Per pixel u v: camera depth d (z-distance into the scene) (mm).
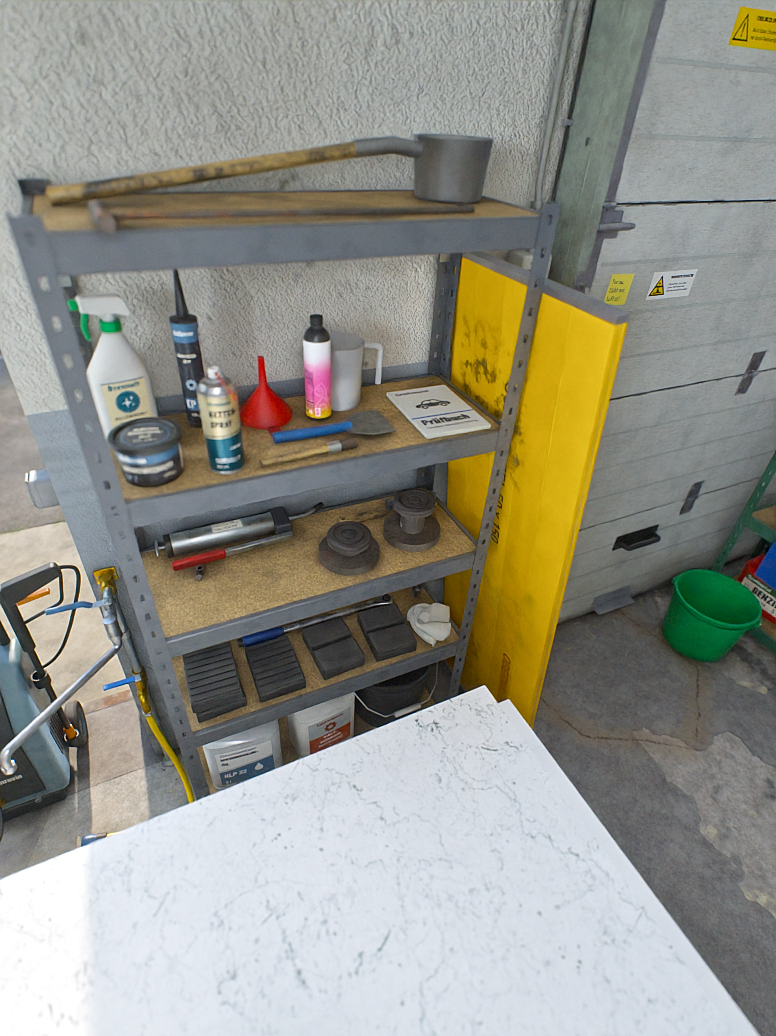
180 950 842
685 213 1382
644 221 1344
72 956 830
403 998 810
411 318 1297
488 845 981
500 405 1251
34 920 863
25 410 1065
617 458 1848
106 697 1981
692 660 2239
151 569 1278
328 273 1158
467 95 1071
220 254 751
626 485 1961
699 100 1220
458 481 1568
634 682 2140
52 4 779
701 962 863
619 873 955
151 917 874
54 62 812
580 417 1019
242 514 1412
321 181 1053
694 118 1241
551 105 1132
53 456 1136
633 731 1973
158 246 716
